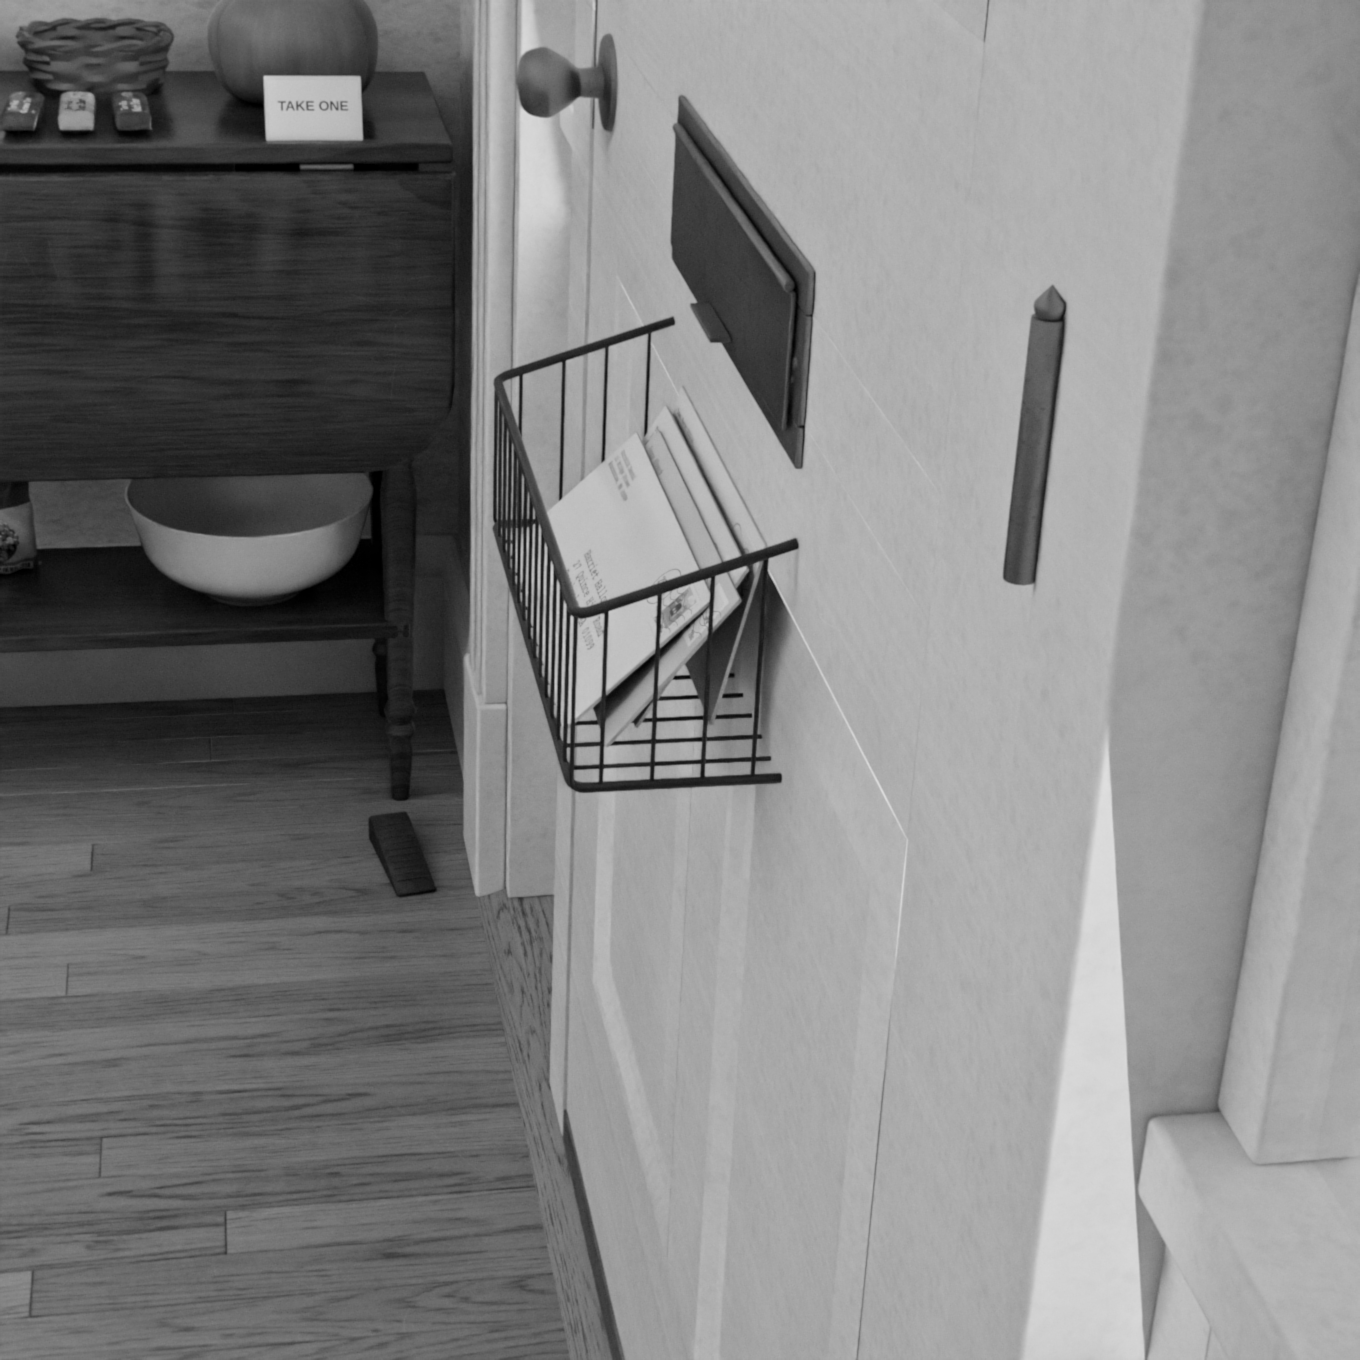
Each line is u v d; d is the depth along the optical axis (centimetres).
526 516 139.5
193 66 262.6
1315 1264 79.9
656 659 123.0
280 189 233.9
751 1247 141.5
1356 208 73.0
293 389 242.8
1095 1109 86.4
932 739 99.7
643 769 171.6
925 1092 102.9
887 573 105.4
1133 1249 89.6
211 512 276.4
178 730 286.2
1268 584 78.2
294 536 255.7
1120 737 79.8
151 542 259.3
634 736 174.8
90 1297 199.6
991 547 91.1
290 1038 232.8
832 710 120.5
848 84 108.5
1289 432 75.9
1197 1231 82.6
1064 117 81.5
